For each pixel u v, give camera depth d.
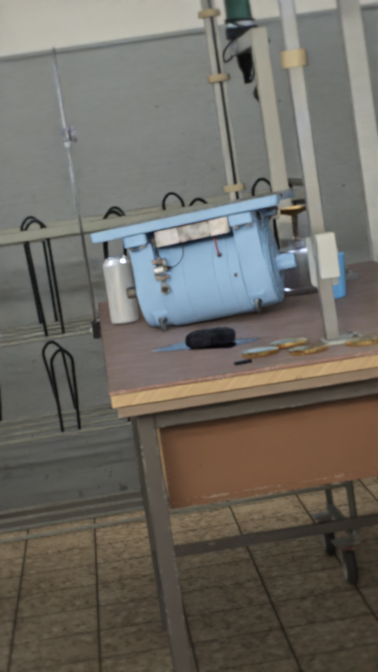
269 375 2.662
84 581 4.997
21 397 5.852
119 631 4.415
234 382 2.659
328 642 4.055
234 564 4.936
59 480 5.896
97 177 5.783
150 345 3.194
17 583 5.093
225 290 3.347
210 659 4.059
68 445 5.884
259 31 3.963
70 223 4.753
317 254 2.798
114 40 5.730
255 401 2.748
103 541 5.485
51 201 5.781
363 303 3.376
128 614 4.566
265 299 3.359
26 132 5.748
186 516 5.674
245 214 3.278
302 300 3.614
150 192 5.803
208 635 4.260
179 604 2.774
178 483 2.867
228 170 4.261
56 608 4.738
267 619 4.324
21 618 4.686
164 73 5.759
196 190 5.814
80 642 4.366
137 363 2.948
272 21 5.764
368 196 4.571
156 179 5.799
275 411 2.864
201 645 4.184
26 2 5.698
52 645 4.376
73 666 4.166
